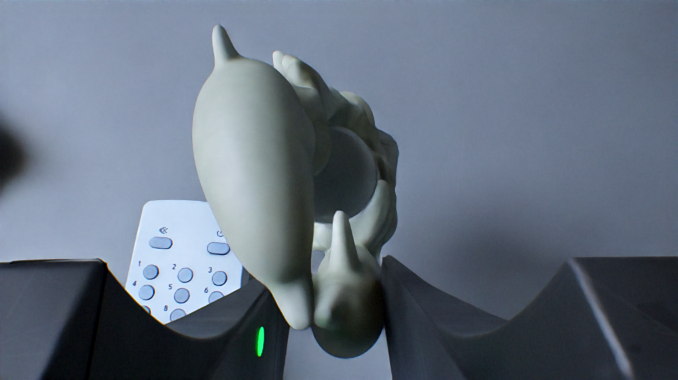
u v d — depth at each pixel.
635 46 0.332
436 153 0.296
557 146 0.304
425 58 0.315
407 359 0.109
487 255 0.280
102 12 0.305
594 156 0.304
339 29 0.316
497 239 0.283
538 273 0.279
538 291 0.276
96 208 0.269
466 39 0.322
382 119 0.300
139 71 0.295
